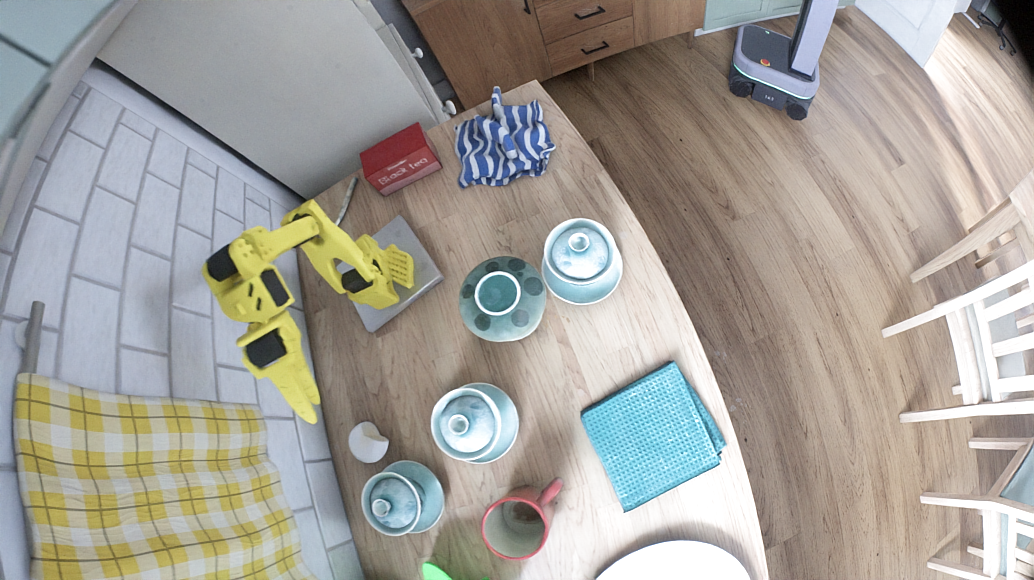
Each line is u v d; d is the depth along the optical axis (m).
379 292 0.529
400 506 0.469
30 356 0.203
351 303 0.682
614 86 1.504
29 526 0.151
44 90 0.071
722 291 1.157
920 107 0.643
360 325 0.663
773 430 0.972
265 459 0.425
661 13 1.121
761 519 0.911
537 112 0.596
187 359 0.432
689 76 1.342
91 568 0.172
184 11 0.358
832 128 0.972
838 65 0.936
